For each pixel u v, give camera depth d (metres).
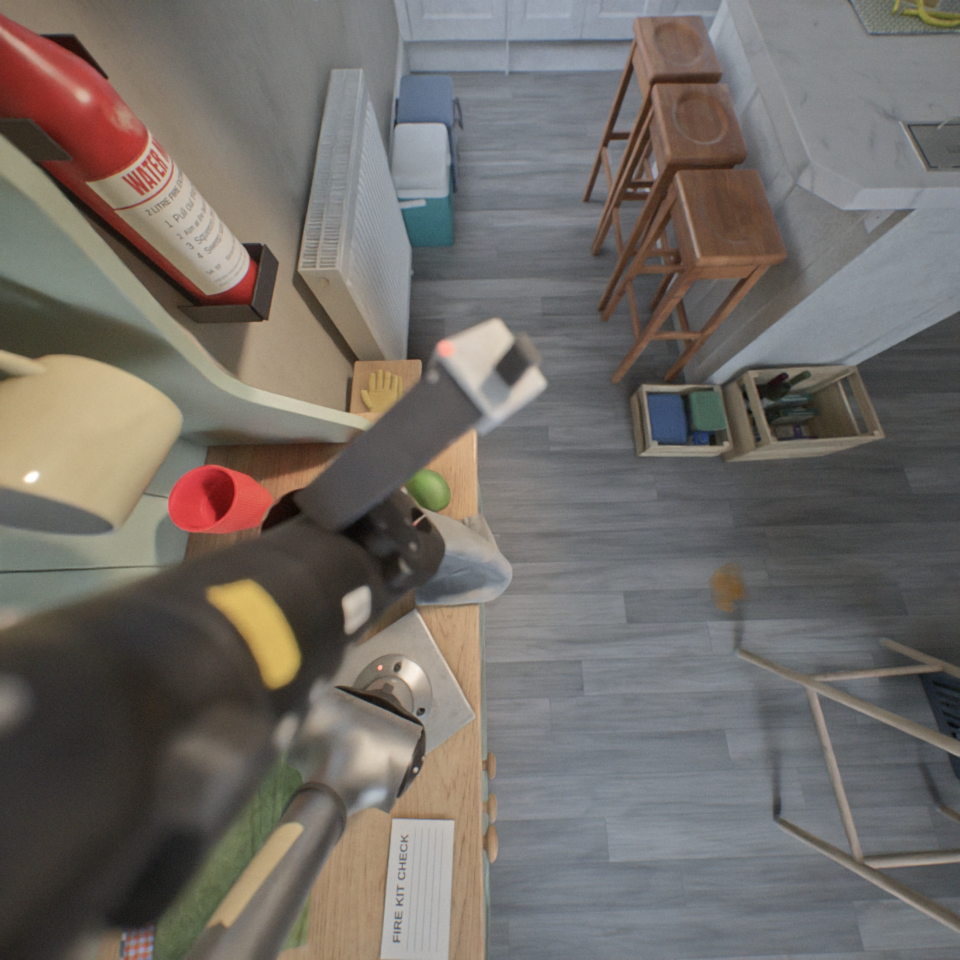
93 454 0.186
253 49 0.677
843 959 0.997
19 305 0.223
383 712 0.316
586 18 1.902
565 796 1.103
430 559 0.174
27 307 0.225
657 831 1.079
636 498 1.378
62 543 0.330
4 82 0.273
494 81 2.106
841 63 0.716
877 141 0.650
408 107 1.563
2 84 0.274
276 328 0.728
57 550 0.326
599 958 0.996
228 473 0.391
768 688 1.191
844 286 0.901
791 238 0.991
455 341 0.120
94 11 0.398
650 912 1.024
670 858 1.060
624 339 1.588
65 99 0.289
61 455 0.175
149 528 0.414
